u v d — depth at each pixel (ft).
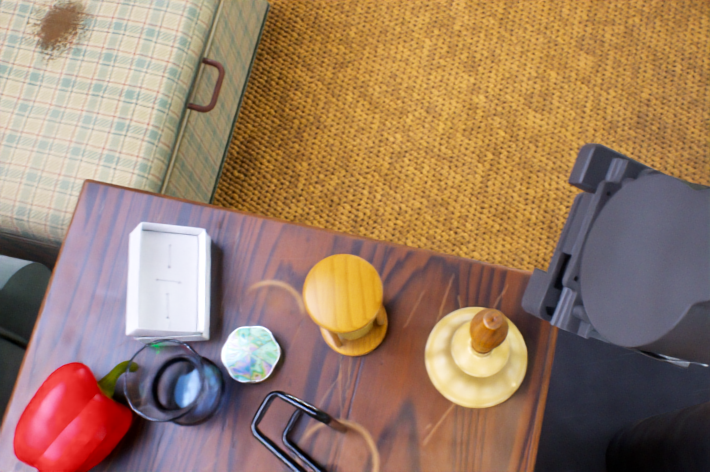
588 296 0.952
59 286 2.398
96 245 2.425
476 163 5.329
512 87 5.456
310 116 5.499
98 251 2.419
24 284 3.311
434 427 2.217
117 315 2.362
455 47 5.564
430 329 2.290
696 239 0.823
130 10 4.232
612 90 5.401
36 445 2.062
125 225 2.435
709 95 5.346
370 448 2.214
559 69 5.468
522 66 5.492
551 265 1.249
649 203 0.895
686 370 4.847
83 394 2.084
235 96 5.093
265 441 1.801
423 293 2.319
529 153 5.322
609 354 4.902
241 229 2.407
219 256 2.389
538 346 2.257
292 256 2.374
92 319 2.364
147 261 2.251
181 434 2.258
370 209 5.293
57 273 2.409
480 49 5.547
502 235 5.187
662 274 0.854
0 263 3.271
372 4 5.696
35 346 2.354
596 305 0.936
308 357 2.292
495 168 5.311
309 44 5.646
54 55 4.212
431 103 5.465
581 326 1.223
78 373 2.094
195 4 4.261
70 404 2.066
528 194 5.248
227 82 4.884
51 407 2.059
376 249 2.363
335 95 5.528
